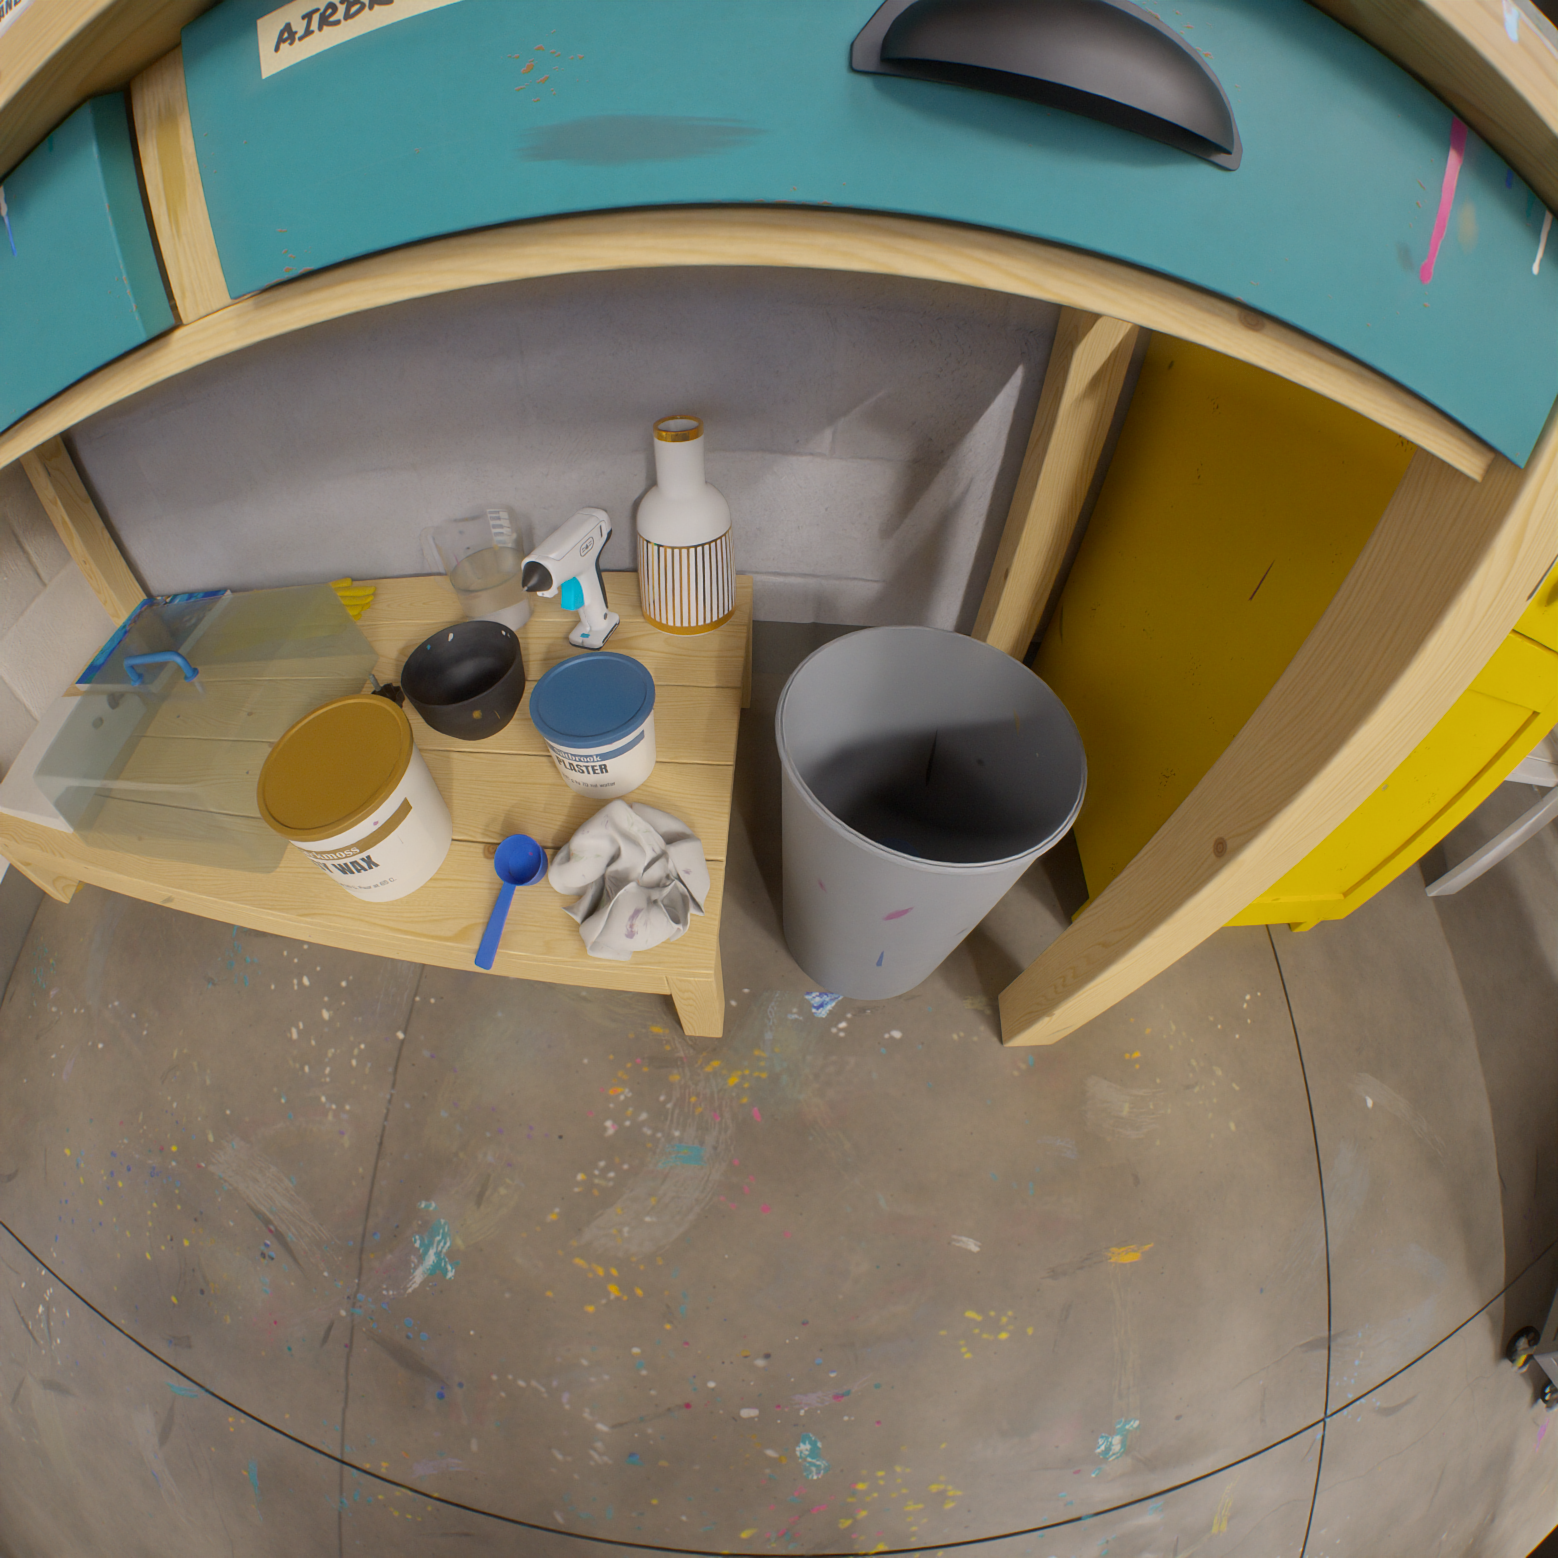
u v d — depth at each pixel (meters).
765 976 0.769
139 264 0.104
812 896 0.589
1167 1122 0.633
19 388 0.115
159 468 0.720
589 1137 0.643
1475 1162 0.479
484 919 0.557
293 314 0.144
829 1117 0.664
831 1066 0.701
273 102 0.074
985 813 0.687
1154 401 0.580
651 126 0.102
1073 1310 0.505
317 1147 0.597
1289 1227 0.516
